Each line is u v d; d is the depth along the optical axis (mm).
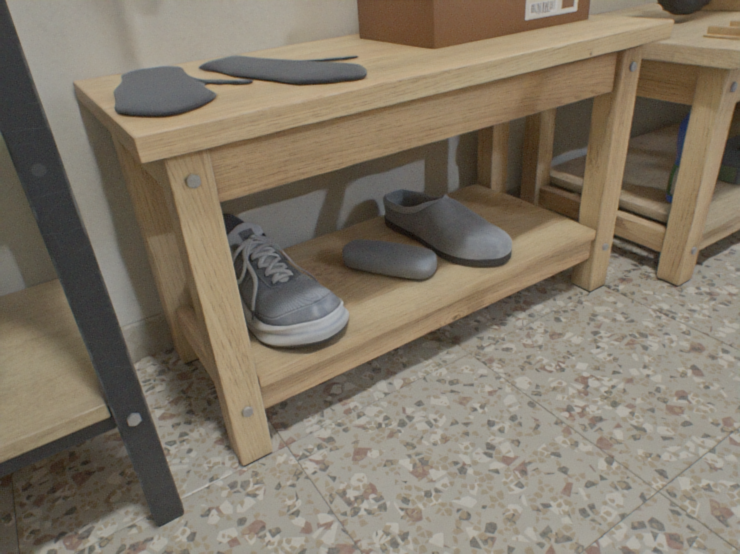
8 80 432
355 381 887
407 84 626
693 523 636
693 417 771
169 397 887
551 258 960
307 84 629
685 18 1093
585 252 1008
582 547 622
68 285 514
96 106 638
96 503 722
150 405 875
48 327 719
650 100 1488
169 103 562
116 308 928
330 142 644
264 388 733
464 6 764
